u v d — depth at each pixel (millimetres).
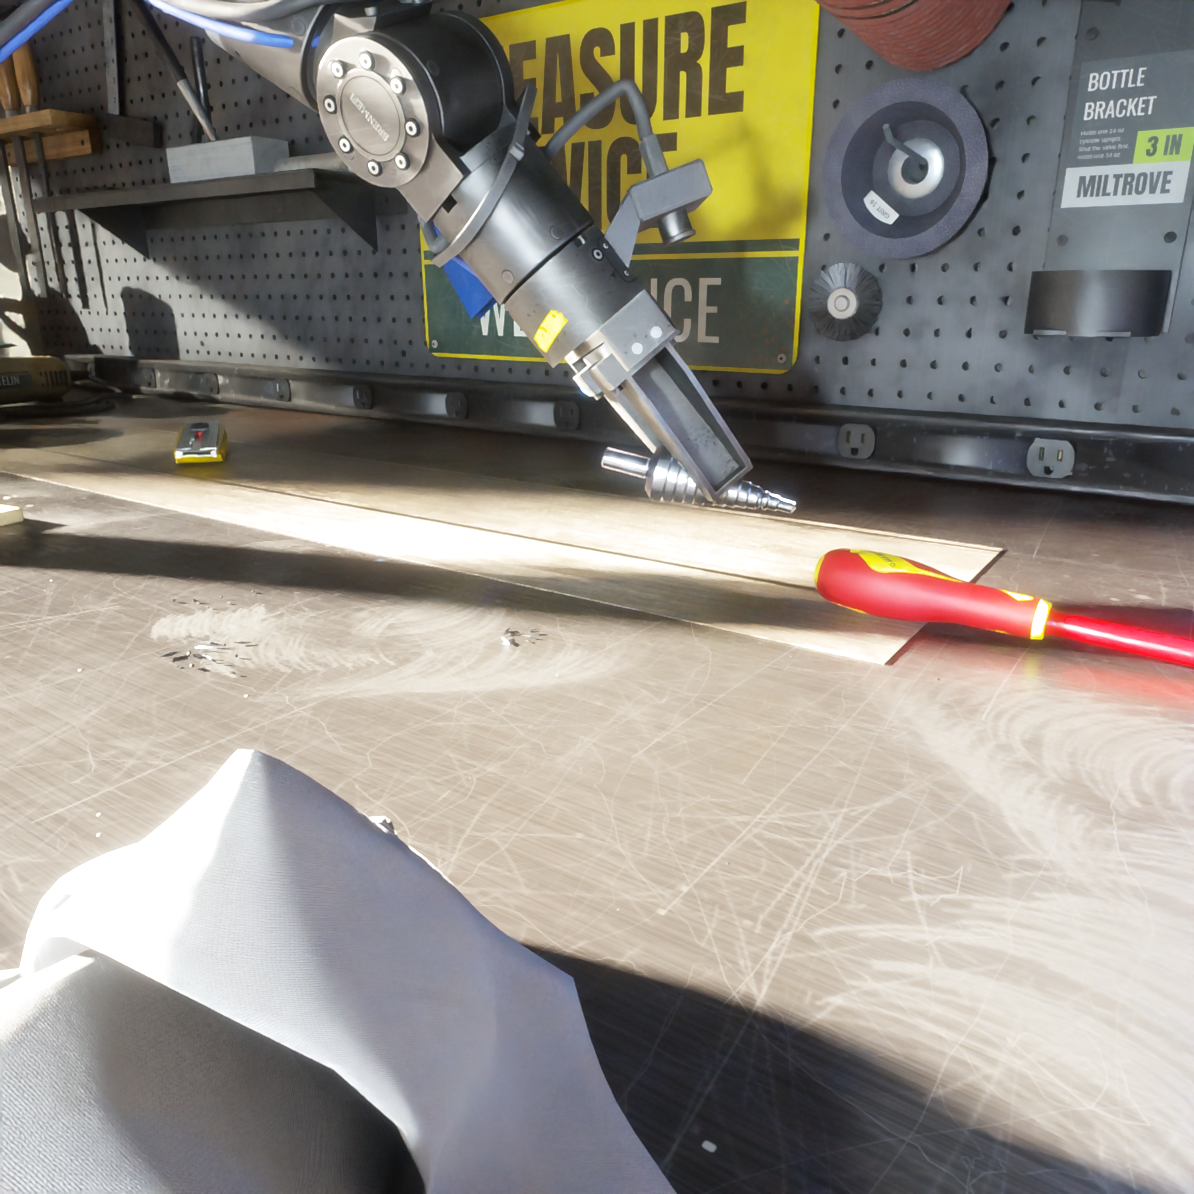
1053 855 253
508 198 395
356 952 111
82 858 251
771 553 541
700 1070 183
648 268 887
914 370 776
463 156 391
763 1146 167
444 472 783
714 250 845
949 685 362
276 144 1043
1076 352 705
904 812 274
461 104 394
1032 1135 169
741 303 844
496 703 346
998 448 719
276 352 1232
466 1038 126
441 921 133
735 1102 176
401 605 454
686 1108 174
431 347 1071
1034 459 705
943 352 759
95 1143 90
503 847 256
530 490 712
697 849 255
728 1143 167
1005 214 708
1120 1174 161
